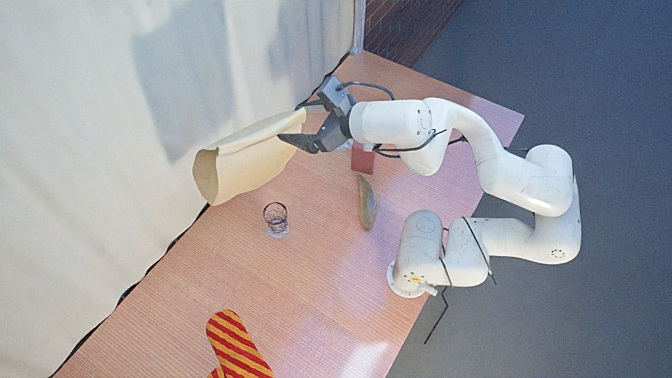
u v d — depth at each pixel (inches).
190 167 50.85
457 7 124.83
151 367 46.23
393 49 95.18
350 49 73.52
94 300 46.01
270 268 52.29
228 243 54.09
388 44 91.21
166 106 43.14
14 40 28.38
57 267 39.75
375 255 53.19
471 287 81.52
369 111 30.68
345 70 70.91
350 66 71.42
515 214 90.01
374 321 48.84
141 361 46.55
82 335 47.74
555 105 106.60
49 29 30.10
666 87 109.92
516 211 90.40
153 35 37.67
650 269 83.43
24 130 31.66
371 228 55.20
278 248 53.71
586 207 90.91
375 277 51.66
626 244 86.29
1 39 27.63
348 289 50.86
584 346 75.72
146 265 51.74
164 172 46.64
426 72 112.95
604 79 111.49
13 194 33.38
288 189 58.41
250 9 47.07
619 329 77.29
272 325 48.61
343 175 59.64
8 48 28.21
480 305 79.66
